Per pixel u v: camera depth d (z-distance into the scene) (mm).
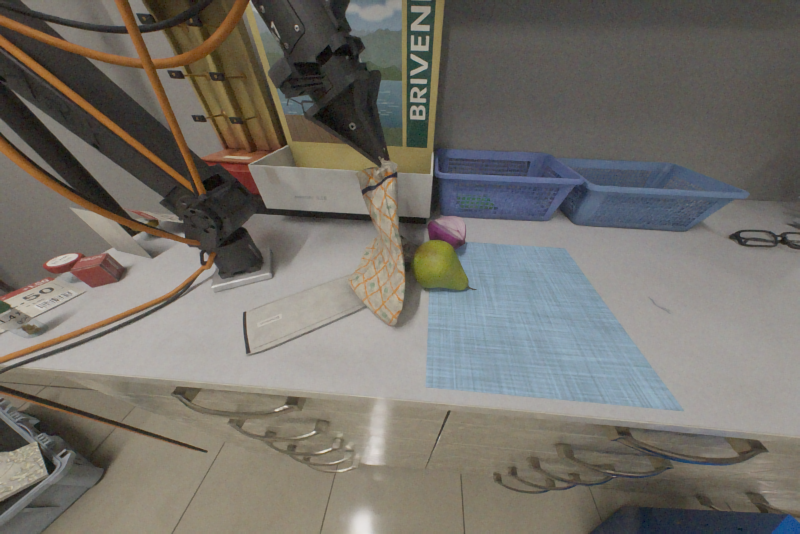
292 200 452
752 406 244
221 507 746
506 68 512
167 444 865
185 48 450
